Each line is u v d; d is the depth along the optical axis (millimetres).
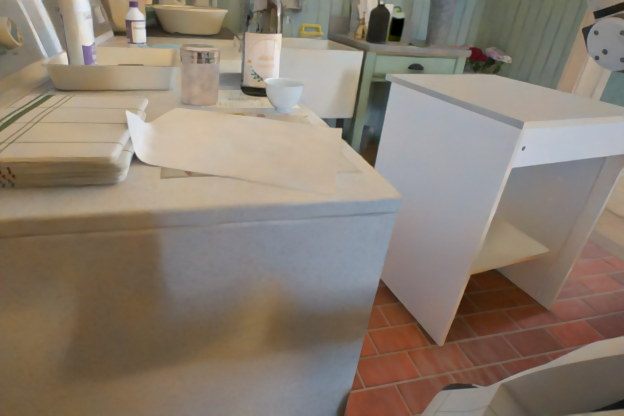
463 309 1449
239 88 766
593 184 1286
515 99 1171
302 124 569
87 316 357
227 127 534
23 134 374
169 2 1943
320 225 372
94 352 379
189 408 452
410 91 1312
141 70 675
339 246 390
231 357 428
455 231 1169
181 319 385
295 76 1803
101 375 396
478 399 434
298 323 428
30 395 386
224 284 378
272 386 469
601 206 1264
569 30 2010
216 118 568
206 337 405
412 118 1315
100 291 348
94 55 699
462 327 1365
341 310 434
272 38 662
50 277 330
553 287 1443
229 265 368
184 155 432
